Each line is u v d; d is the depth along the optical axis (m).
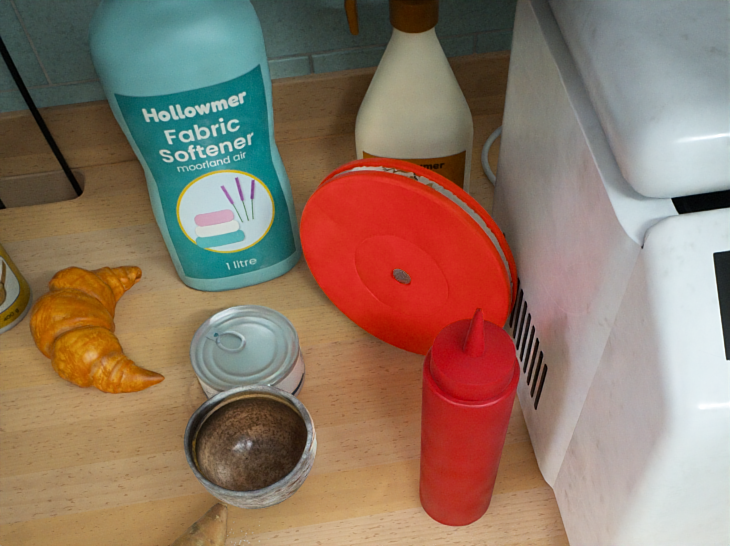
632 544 0.429
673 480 0.368
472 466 0.471
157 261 0.671
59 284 0.603
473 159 0.722
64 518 0.564
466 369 0.402
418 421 0.597
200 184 0.553
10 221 0.693
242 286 0.650
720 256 0.325
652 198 0.348
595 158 0.360
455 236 0.494
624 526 0.420
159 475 0.578
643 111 0.315
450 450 0.456
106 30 0.459
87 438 0.593
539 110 0.426
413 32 0.506
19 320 0.641
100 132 0.692
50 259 0.673
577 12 0.355
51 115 0.670
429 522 0.560
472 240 0.491
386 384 0.612
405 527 0.558
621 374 0.382
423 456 0.494
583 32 0.351
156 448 0.589
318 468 0.580
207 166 0.540
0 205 0.727
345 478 0.576
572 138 0.383
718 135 0.310
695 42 0.325
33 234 0.686
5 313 0.626
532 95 0.433
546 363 0.497
